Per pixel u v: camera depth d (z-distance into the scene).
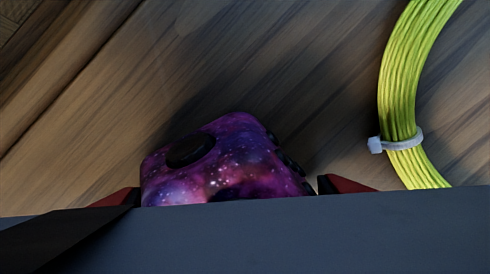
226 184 0.170
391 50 0.187
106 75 0.189
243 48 0.190
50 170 0.199
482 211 0.111
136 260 0.098
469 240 0.098
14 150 0.195
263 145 0.173
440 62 0.199
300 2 0.187
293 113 0.200
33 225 0.103
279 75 0.195
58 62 0.187
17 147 0.195
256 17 0.187
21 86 0.189
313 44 0.192
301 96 0.198
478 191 0.123
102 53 0.186
